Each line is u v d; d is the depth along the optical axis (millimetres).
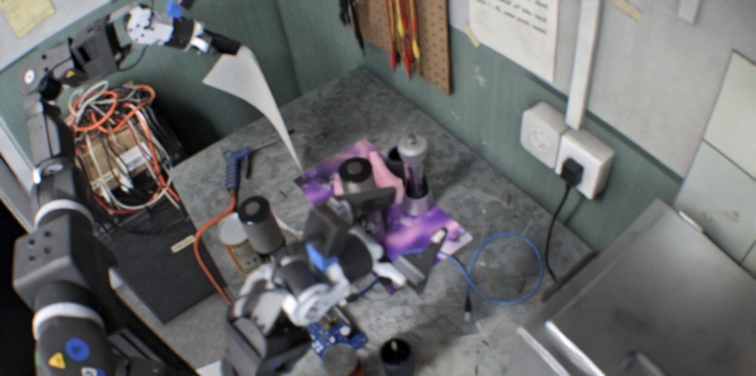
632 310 504
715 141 565
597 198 852
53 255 544
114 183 1404
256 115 1974
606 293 523
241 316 575
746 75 473
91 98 1249
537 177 983
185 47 782
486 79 959
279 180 1145
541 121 818
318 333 879
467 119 1095
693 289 505
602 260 562
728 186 575
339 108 1287
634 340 480
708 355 449
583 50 684
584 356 479
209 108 1819
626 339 483
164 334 1837
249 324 548
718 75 515
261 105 1081
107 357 515
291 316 538
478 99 1019
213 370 1229
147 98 1359
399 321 887
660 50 579
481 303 892
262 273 560
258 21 1727
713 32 490
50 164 671
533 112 833
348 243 589
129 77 1538
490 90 967
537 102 865
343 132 1225
